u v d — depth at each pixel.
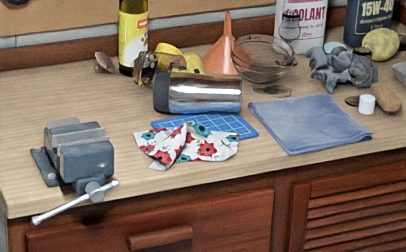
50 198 1.875
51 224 1.927
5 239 1.933
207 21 2.456
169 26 2.424
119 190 1.923
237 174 2.009
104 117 2.136
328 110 2.182
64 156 1.807
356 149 2.093
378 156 2.152
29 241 1.902
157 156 1.964
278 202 2.109
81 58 2.356
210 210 2.025
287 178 2.088
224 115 2.154
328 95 2.230
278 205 2.112
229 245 2.085
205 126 2.111
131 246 1.955
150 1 2.359
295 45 2.418
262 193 2.056
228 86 2.109
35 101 2.185
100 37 2.354
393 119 2.173
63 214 1.927
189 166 1.980
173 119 2.131
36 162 1.955
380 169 2.146
